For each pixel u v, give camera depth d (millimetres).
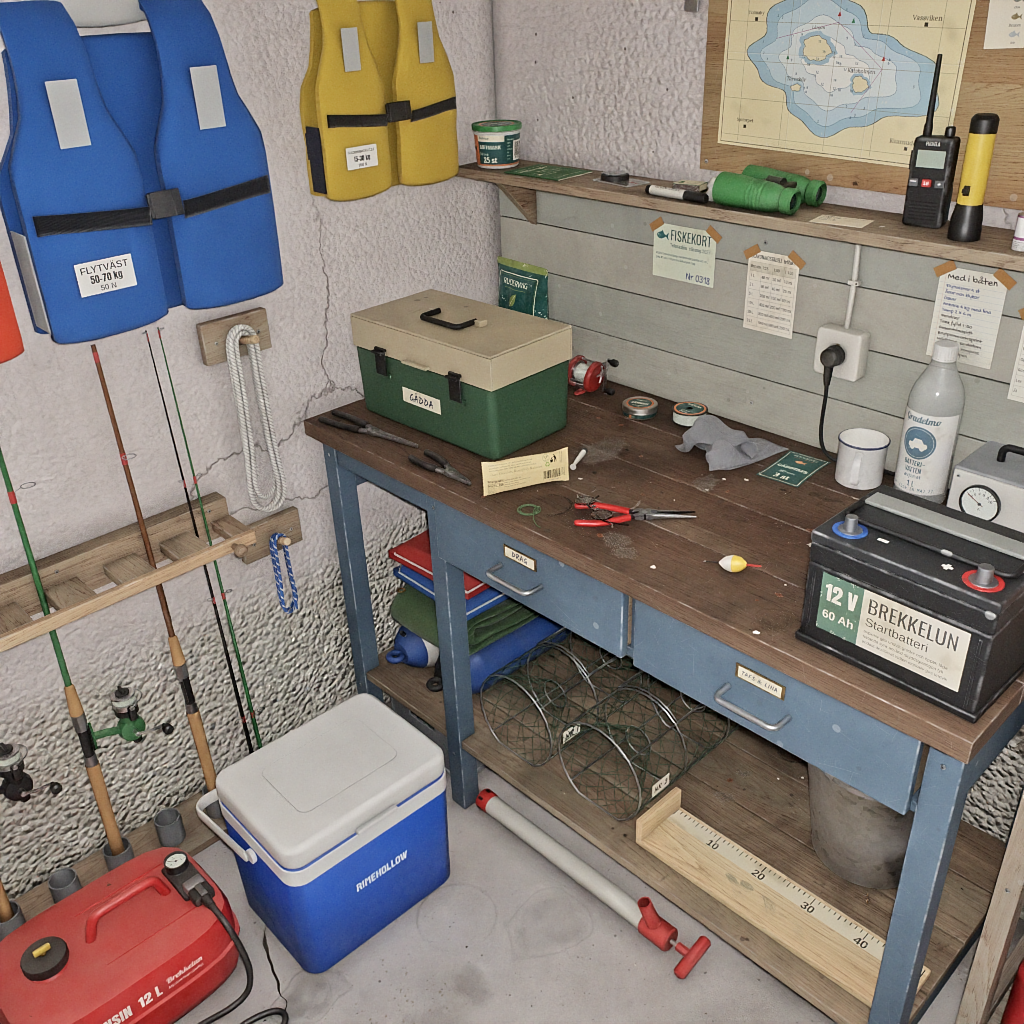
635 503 1677
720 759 2045
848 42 1538
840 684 1255
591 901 1987
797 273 1739
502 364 1757
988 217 1497
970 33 1410
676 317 1972
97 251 1509
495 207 2250
